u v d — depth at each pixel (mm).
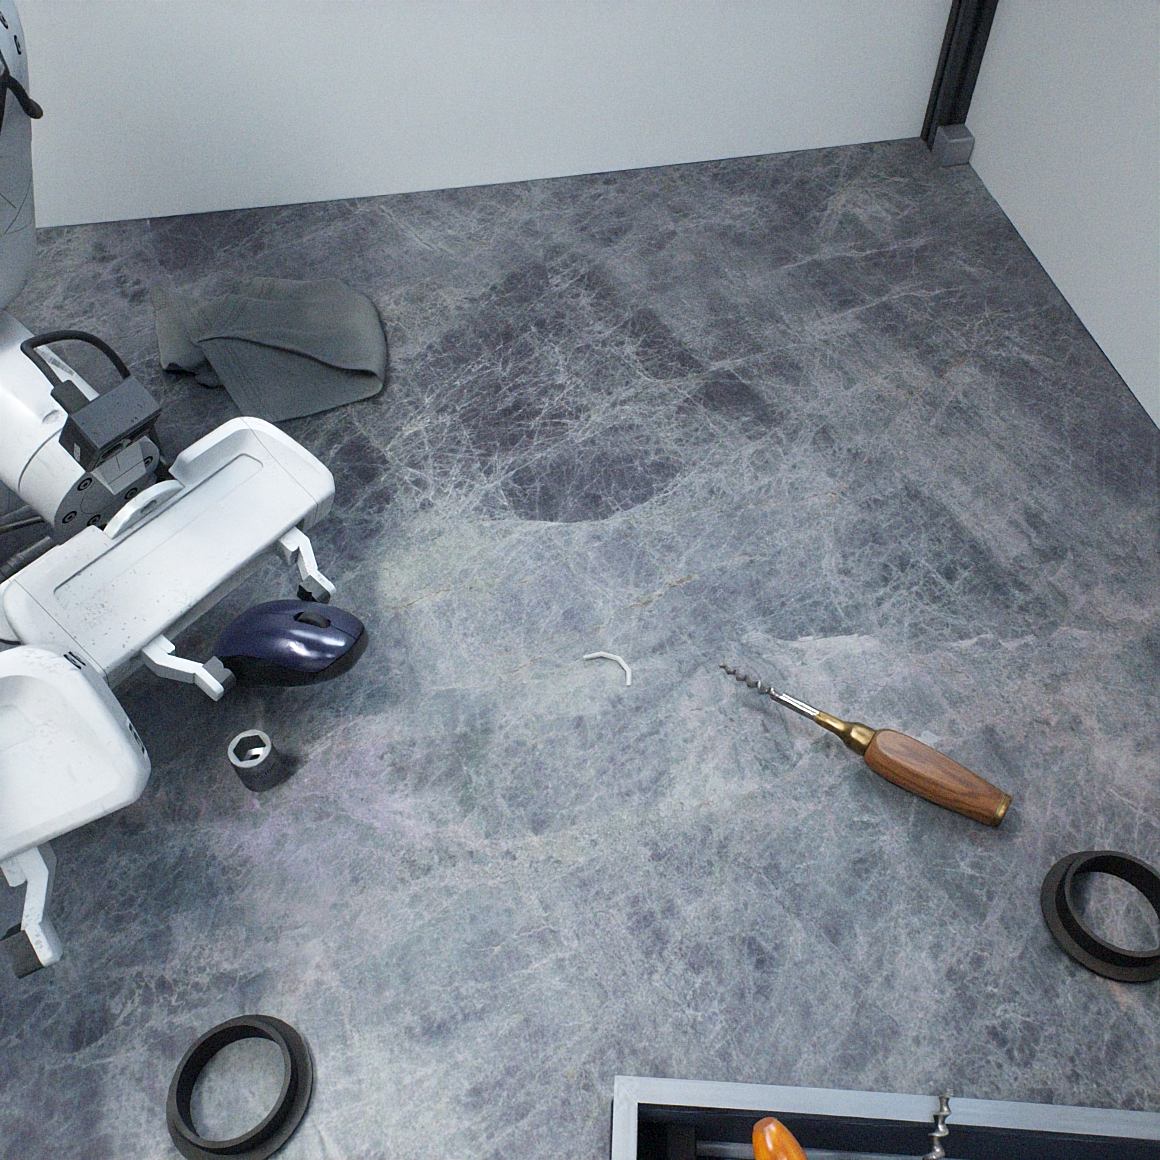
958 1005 544
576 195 1033
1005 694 660
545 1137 512
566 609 713
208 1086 532
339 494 788
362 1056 538
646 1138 467
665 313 912
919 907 577
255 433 652
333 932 578
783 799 619
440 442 820
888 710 655
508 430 826
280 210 1032
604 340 892
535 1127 515
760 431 816
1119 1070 524
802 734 646
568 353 883
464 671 684
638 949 567
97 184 997
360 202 1037
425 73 959
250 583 736
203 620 717
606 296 930
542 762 640
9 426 596
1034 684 664
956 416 819
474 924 578
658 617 706
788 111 1036
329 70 946
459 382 864
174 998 559
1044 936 565
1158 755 630
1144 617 693
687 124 1031
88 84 929
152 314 933
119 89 935
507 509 773
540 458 805
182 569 608
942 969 556
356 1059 537
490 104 989
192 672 595
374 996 556
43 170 981
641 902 583
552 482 789
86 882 602
